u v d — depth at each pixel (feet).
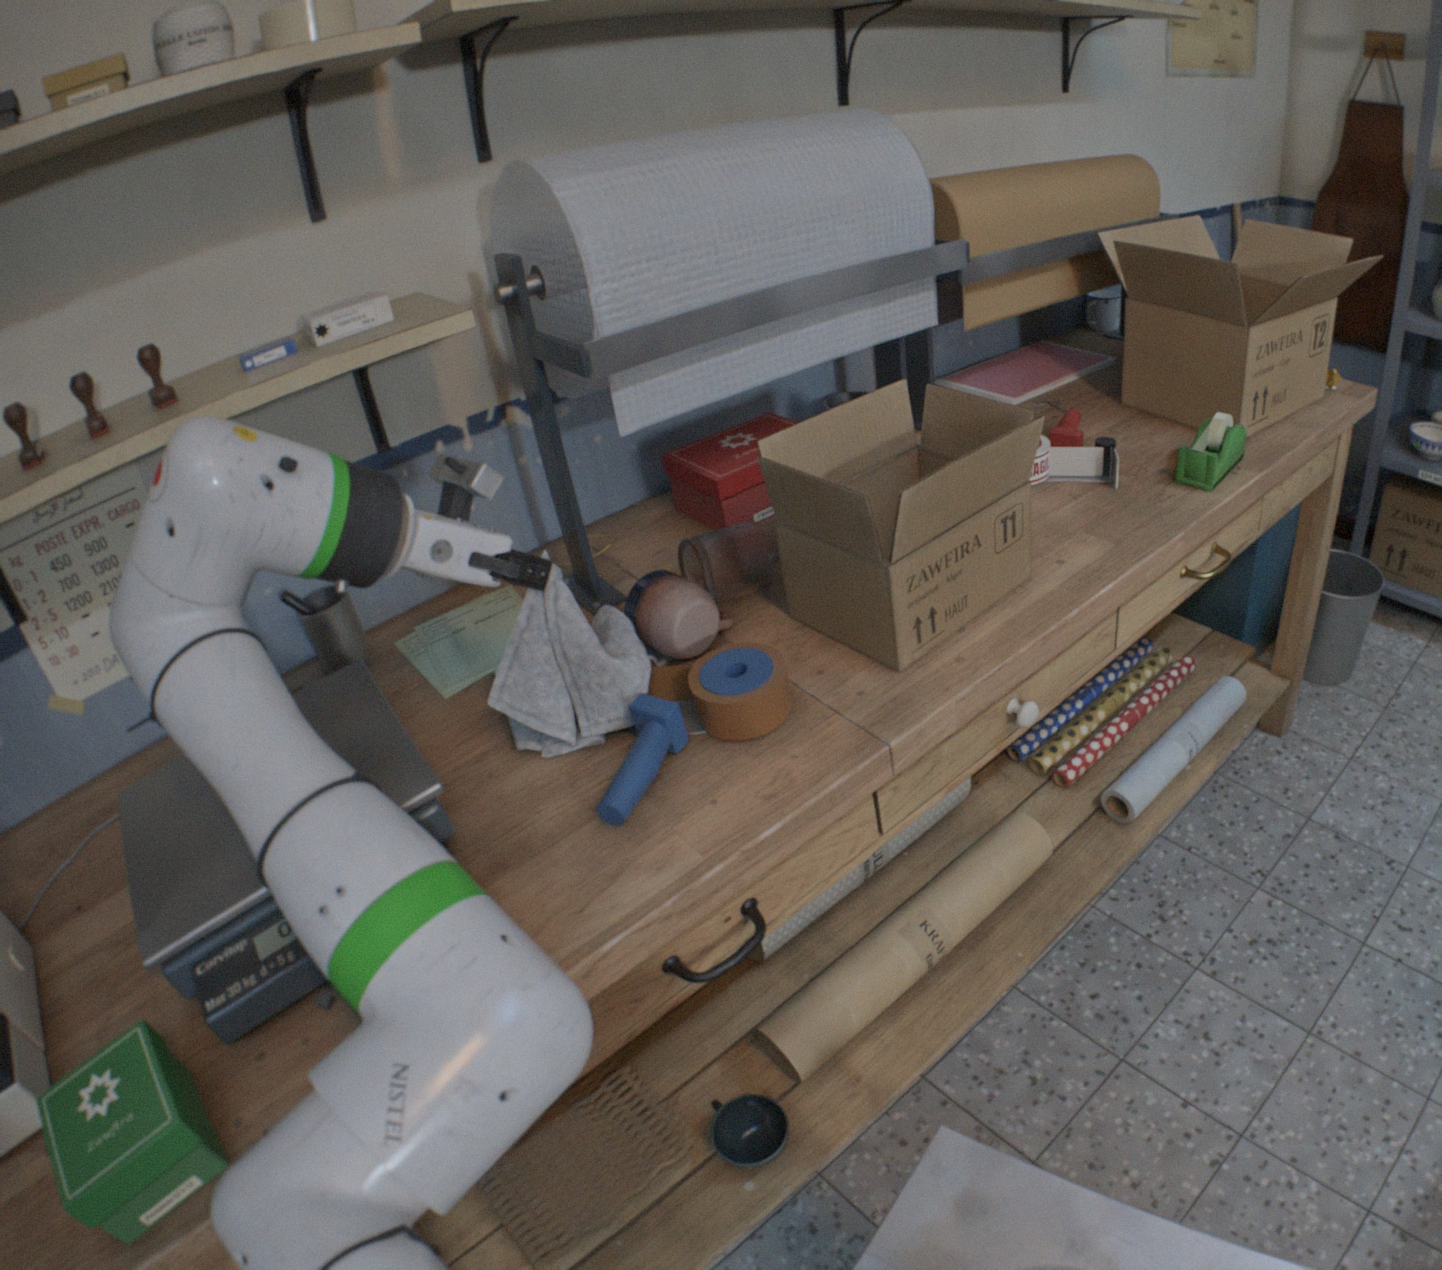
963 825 5.585
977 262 4.383
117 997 1.761
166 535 1.572
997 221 4.513
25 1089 1.316
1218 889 5.847
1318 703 7.464
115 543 2.400
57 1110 1.252
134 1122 1.296
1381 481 9.232
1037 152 5.596
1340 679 7.645
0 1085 1.249
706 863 2.388
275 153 2.417
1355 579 7.704
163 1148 1.295
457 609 3.473
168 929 1.769
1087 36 5.506
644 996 2.467
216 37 1.792
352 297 2.652
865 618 3.085
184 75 1.657
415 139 2.812
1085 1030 4.981
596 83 3.288
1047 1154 4.326
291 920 1.524
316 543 1.858
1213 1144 4.331
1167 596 4.337
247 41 2.158
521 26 2.847
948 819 5.629
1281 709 6.968
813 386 4.930
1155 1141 4.367
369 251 2.852
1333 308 5.059
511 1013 1.551
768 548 3.863
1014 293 4.835
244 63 1.779
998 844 4.995
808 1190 4.130
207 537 1.622
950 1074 4.745
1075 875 5.233
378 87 2.611
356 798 1.677
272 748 1.642
